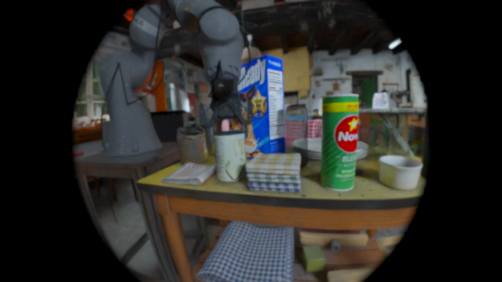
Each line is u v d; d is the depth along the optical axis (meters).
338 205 0.263
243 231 0.666
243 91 0.502
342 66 4.592
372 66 4.407
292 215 0.324
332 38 3.820
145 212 0.494
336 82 4.739
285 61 4.579
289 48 4.483
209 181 0.367
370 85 4.842
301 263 0.539
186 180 0.363
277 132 0.469
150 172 0.510
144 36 0.531
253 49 2.406
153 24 0.519
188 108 4.775
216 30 0.357
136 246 0.793
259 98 0.454
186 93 4.707
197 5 0.376
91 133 1.569
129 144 0.579
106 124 0.626
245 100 0.501
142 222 1.228
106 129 0.628
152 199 0.507
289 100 5.732
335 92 4.829
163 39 2.792
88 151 1.742
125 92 0.555
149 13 0.493
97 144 1.875
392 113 0.916
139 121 0.616
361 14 1.954
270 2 2.284
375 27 2.130
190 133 0.485
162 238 0.533
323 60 4.732
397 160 0.312
